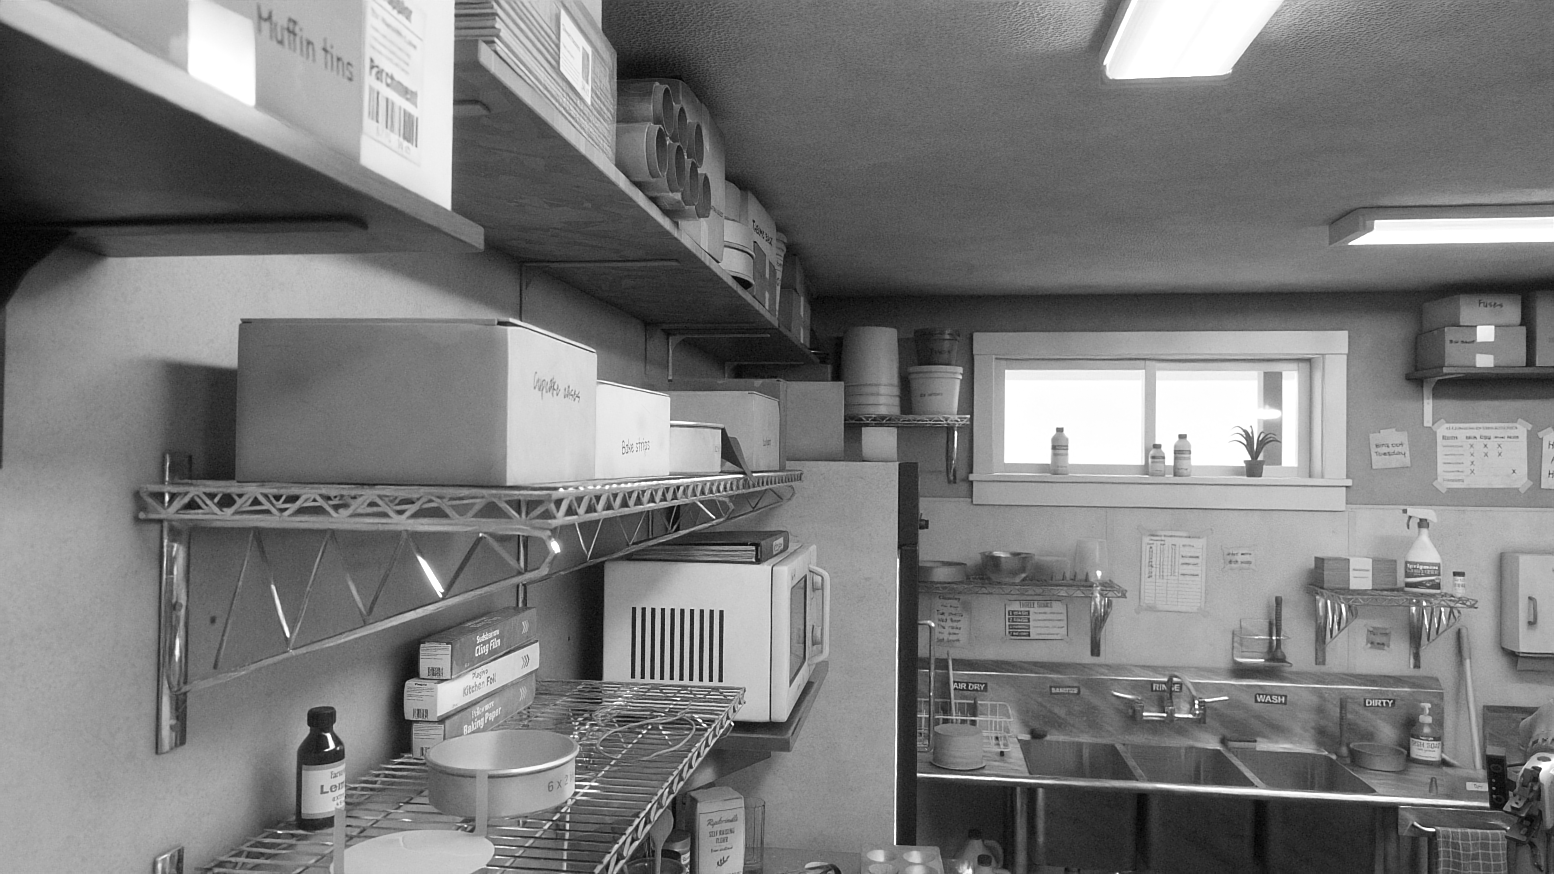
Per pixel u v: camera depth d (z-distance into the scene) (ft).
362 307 4.004
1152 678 11.757
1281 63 5.052
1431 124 5.925
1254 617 11.757
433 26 2.473
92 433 2.714
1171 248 9.429
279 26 1.816
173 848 3.022
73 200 2.130
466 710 4.376
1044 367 12.354
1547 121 5.849
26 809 2.525
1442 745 11.321
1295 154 6.529
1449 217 7.775
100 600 2.745
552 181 3.923
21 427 2.500
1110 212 8.101
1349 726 11.454
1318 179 7.093
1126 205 7.874
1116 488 11.954
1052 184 7.304
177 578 3.004
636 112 4.155
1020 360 12.394
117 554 2.802
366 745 4.064
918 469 8.456
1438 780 10.521
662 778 6.140
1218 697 11.518
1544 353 10.599
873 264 10.377
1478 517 11.455
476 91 2.962
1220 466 12.160
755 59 5.083
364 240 2.494
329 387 2.878
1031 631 12.081
